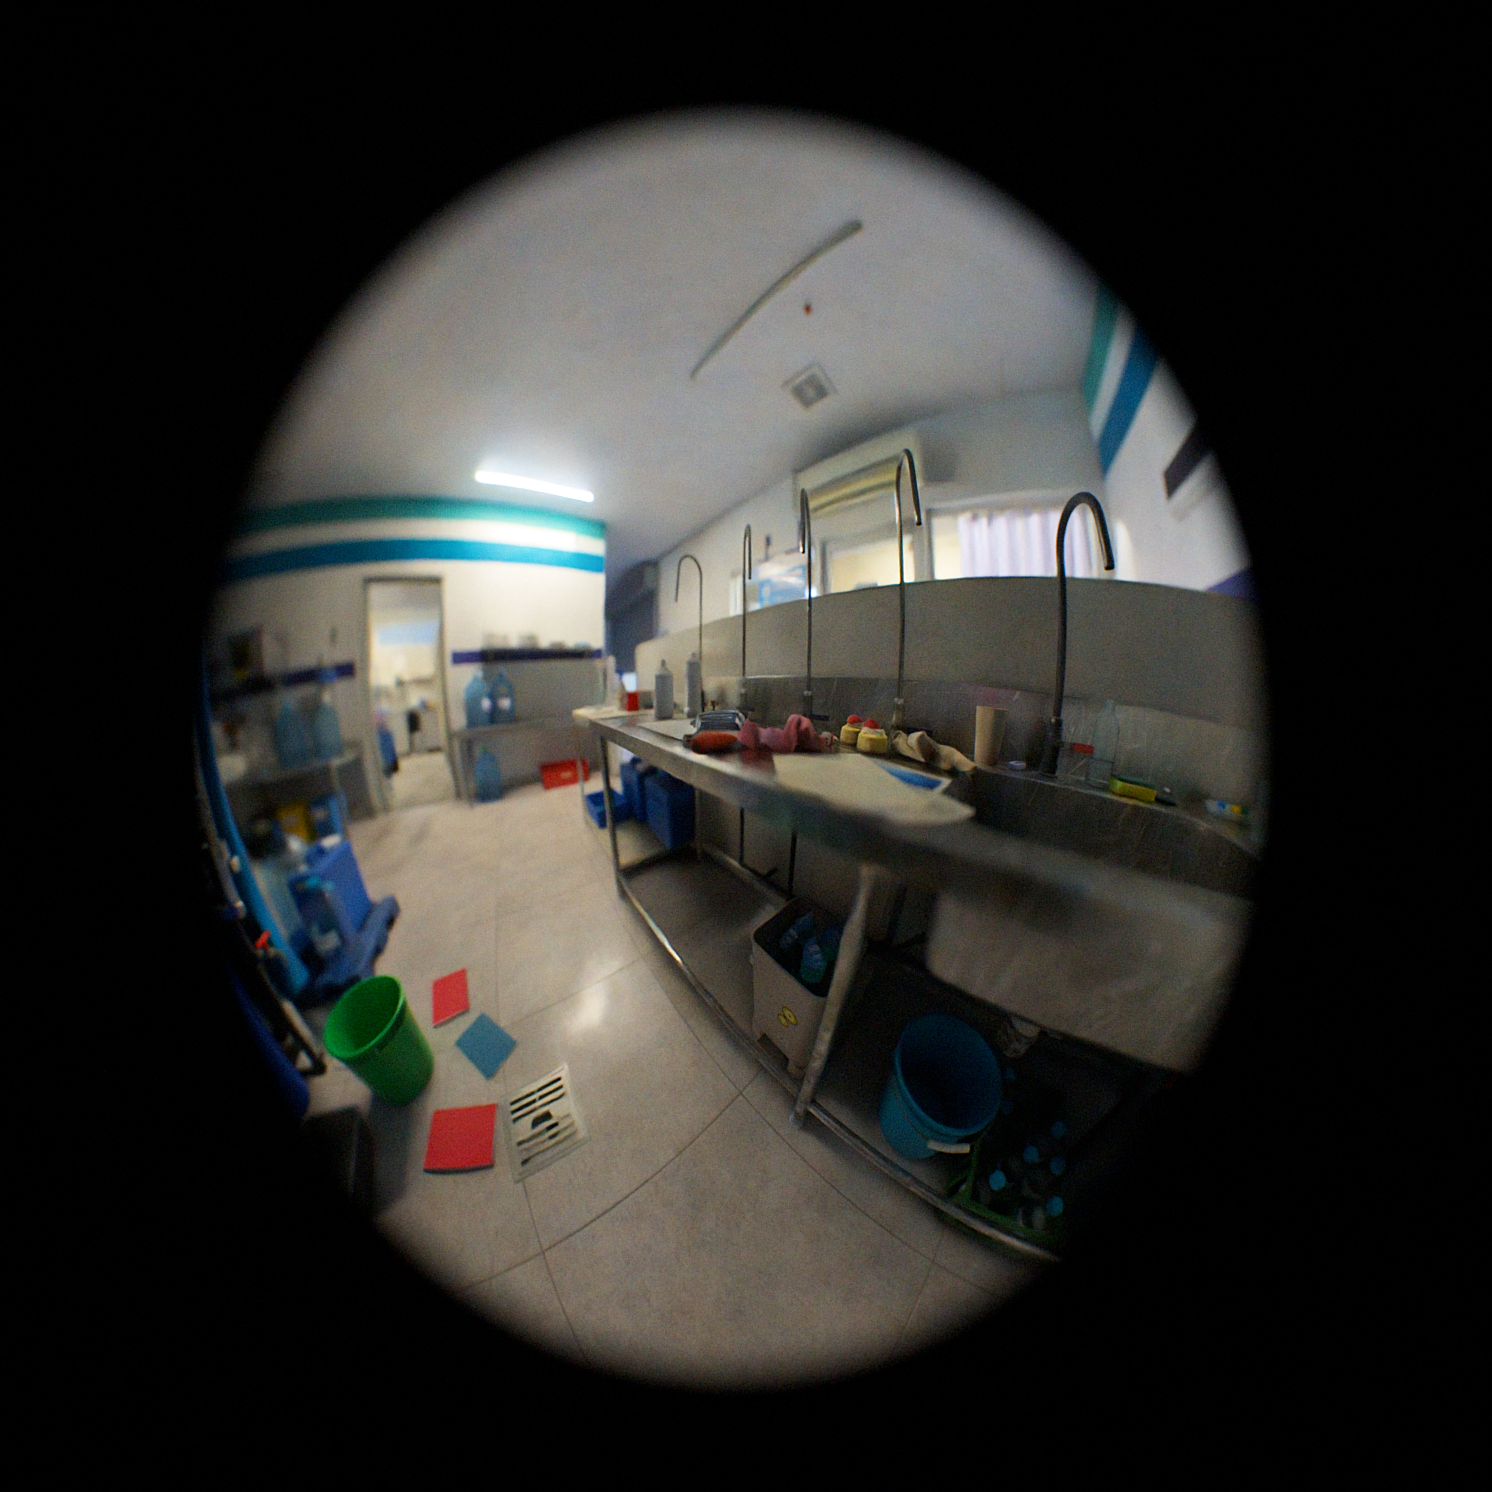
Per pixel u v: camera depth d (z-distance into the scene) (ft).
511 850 4.939
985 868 0.585
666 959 3.134
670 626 13.519
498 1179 0.692
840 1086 1.699
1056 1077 0.966
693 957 3.197
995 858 0.580
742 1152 1.280
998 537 3.583
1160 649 0.661
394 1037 0.869
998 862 0.559
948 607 1.992
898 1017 2.211
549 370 2.976
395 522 4.047
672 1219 0.818
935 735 2.181
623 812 6.068
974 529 3.897
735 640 4.163
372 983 1.051
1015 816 1.372
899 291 1.698
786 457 6.363
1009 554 3.583
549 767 9.209
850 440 5.360
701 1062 1.985
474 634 6.792
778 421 5.098
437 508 4.935
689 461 6.575
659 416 4.854
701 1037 2.224
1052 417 2.042
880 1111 1.372
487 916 3.166
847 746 2.200
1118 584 0.851
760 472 7.097
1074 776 1.257
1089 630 1.110
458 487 4.918
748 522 8.779
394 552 4.281
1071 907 0.390
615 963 2.972
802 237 1.293
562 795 8.121
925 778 1.385
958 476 3.944
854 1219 0.750
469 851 4.578
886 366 3.124
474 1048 1.502
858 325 2.488
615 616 18.820
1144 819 0.665
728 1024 1.995
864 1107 1.487
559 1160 0.999
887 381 3.446
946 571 8.869
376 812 4.820
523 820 6.277
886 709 2.522
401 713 10.860
